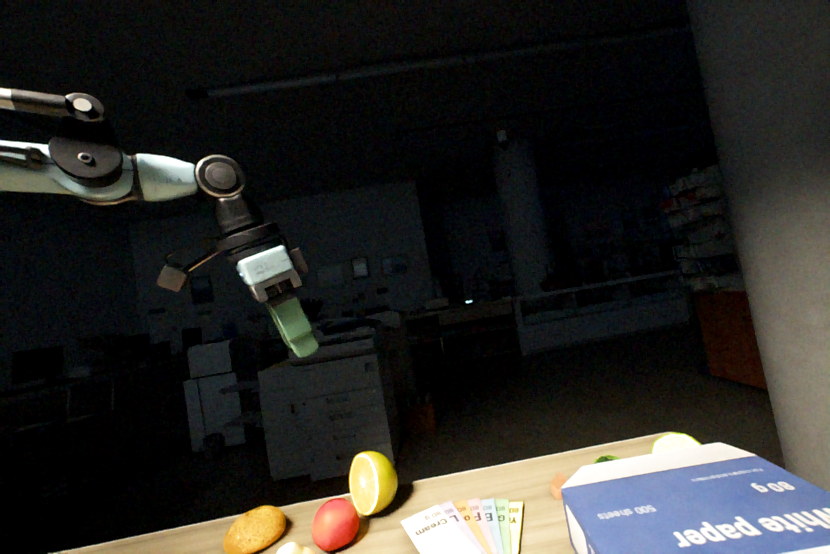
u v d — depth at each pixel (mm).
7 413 2838
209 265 8637
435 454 2674
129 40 3490
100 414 3049
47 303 6523
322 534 422
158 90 4232
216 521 548
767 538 278
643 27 4573
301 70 4294
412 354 6212
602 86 5880
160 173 353
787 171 1350
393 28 3880
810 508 302
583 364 4547
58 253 6864
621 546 292
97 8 3121
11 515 2384
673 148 9926
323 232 8794
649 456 394
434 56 4365
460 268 11599
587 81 5646
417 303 8794
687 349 4410
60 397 3237
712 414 2563
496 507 455
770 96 1367
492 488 511
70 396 3192
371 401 2536
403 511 491
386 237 8851
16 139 4733
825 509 298
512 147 7467
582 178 11537
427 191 10157
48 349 3525
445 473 2362
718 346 3086
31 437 2581
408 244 8864
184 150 5671
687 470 379
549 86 5608
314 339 428
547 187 11865
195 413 3509
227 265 8655
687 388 3134
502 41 4384
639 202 11969
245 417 2807
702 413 2604
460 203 11716
